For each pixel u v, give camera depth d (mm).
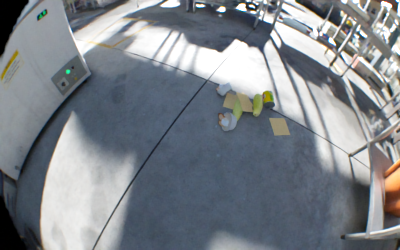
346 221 544
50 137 580
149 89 877
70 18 2205
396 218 291
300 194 638
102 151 624
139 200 543
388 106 1630
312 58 1536
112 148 643
